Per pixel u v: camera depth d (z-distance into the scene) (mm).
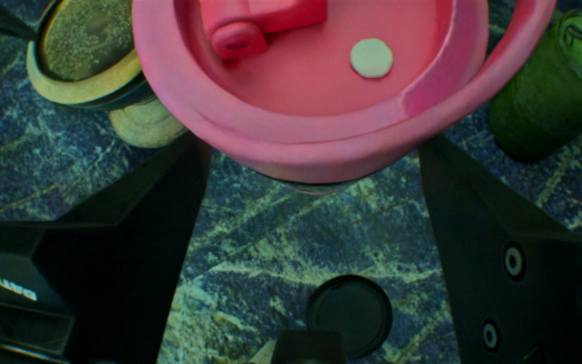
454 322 100
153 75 66
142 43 66
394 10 72
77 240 65
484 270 83
